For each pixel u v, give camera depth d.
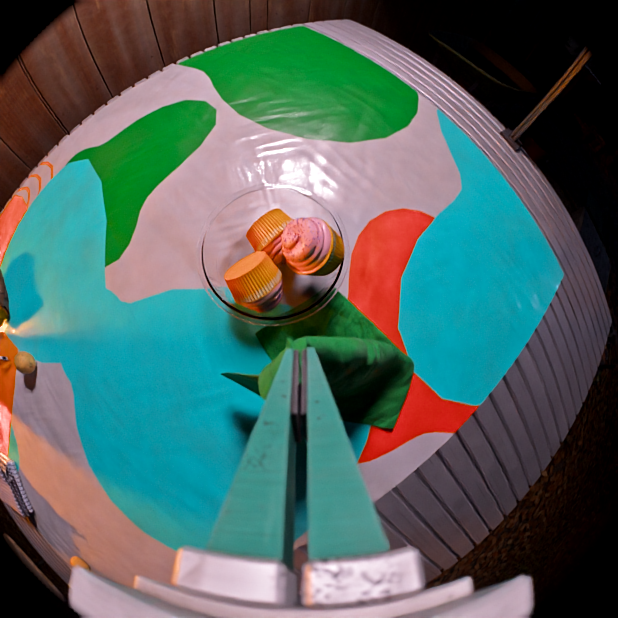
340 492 0.051
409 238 0.386
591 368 0.389
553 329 0.388
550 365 0.380
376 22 0.724
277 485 0.054
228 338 0.344
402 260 0.379
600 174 1.772
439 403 0.349
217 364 0.337
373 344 0.240
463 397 0.352
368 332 0.348
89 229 0.353
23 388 0.291
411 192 0.402
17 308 0.314
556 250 0.423
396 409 0.334
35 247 0.338
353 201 0.389
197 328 0.343
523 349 0.375
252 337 0.346
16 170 0.387
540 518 1.119
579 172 1.596
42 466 0.266
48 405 0.296
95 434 0.301
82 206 0.358
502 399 0.357
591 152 1.876
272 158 0.393
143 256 0.353
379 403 0.337
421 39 0.918
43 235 0.343
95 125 0.393
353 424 0.337
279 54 0.456
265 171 0.388
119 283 0.343
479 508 0.321
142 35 0.361
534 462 0.340
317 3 0.534
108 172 0.373
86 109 0.468
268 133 0.402
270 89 0.426
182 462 0.310
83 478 0.280
